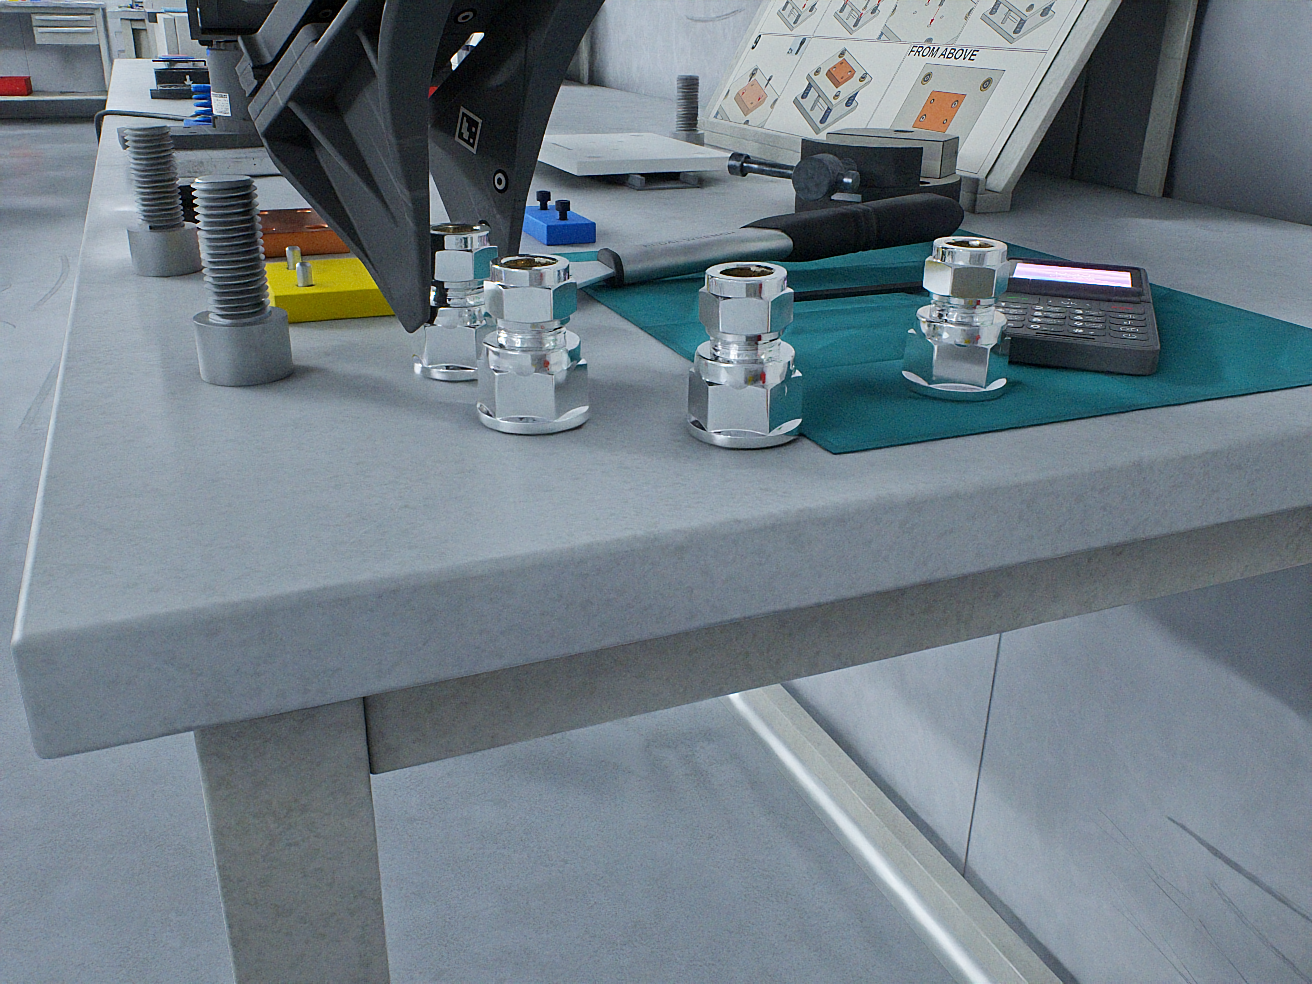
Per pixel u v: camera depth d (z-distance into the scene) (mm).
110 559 262
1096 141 883
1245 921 853
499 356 337
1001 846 1118
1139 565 392
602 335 446
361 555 266
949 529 317
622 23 1702
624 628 285
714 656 333
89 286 505
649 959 1198
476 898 1275
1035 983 986
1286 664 789
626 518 288
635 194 779
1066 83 722
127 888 1279
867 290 473
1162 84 793
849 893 1293
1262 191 756
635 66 1680
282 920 301
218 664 247
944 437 346
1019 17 777
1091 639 963
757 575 296
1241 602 817
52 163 6667
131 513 285
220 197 361
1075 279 504
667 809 1422
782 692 1397
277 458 321
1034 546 332
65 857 1322
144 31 5013
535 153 388
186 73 1534
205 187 360
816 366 411
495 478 311
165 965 1178
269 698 254
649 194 780
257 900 296
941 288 370
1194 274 573
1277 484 366
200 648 244
